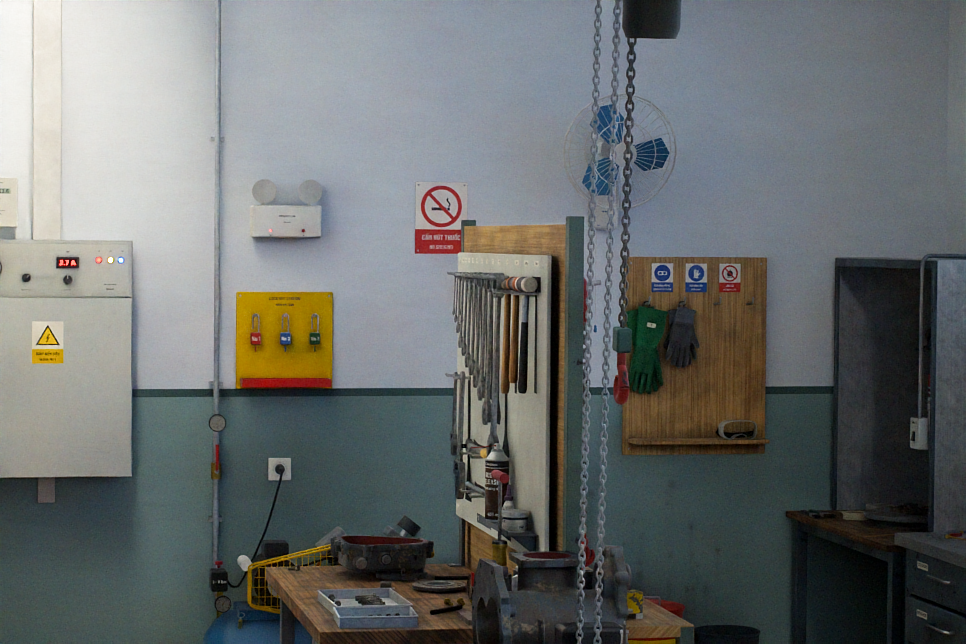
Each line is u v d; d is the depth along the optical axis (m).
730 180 9.197
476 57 8.981
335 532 8.692
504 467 6.458
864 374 9.288
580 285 6.003
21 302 8.490
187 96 8.770
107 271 8.565
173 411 8.800
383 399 8.955
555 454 6.140
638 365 9.086
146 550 8.797
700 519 9.221
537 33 9.025
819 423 9.304
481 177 9.001
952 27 9.322
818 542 9.320
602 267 9.107
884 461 9.317
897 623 8.248
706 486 9.221
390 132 8.925
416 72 8.937
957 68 9.273
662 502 9.188
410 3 8.924
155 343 8.778
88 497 8.748
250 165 8.825
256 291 8.846
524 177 9.034
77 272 8.544
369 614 6.178
